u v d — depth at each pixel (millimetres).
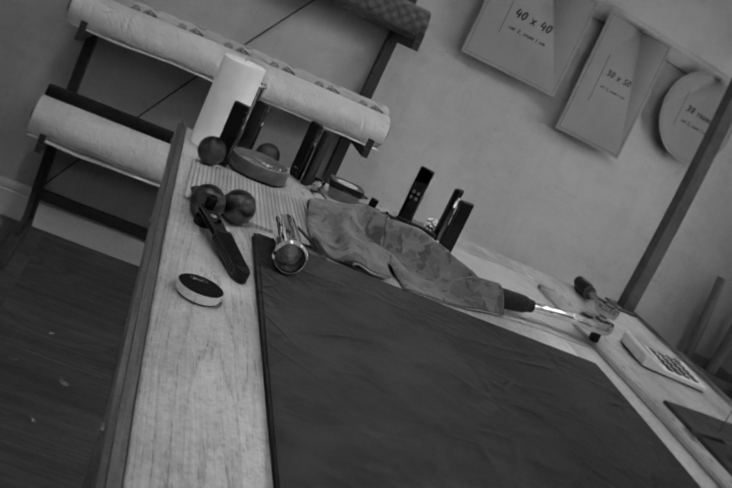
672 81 3108
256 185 1171
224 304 726
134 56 2735
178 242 820
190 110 2837
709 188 3309
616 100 3022
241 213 946
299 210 1147
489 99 3009
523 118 3058
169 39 2408
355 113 2595
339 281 915
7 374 1938
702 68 3091
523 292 1318
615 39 2935
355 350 744
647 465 790
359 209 1157
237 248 826
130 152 2486
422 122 2997
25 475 1623
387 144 3004
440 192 3105
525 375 895
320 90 2572
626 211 3274
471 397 761
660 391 1122
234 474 484
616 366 1115
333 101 2574
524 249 3252
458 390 763
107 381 2147
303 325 745
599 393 955
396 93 2943
